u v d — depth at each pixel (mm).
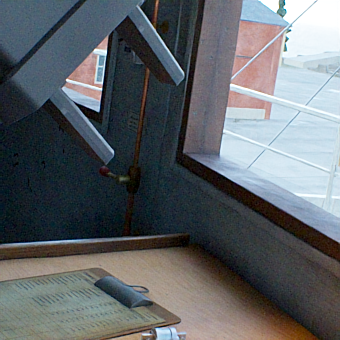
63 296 1138
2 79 359
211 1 1501
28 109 369
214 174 1440
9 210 2479
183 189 1573
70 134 421
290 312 1204
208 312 1168
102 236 1921
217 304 1204
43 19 361
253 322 1153
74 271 1245
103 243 1358
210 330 1104
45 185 2223
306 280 1167
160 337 1009
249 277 1324
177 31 1613
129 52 1715
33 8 357
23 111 370
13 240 2452
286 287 1217
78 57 374
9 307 1070
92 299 1143
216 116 1578
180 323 1114
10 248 1257
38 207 2270
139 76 1757
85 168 1998
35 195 2288
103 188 1913
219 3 1510
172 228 1616
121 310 1119
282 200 1288
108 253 1367
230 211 1392
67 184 2094
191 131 1563
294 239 1186
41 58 363
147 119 1726
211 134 1585
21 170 2383
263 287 1281
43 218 2239
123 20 408
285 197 1312
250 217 1310
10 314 1048
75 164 2049
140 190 1758
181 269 1339
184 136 1562
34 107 368
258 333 1115
